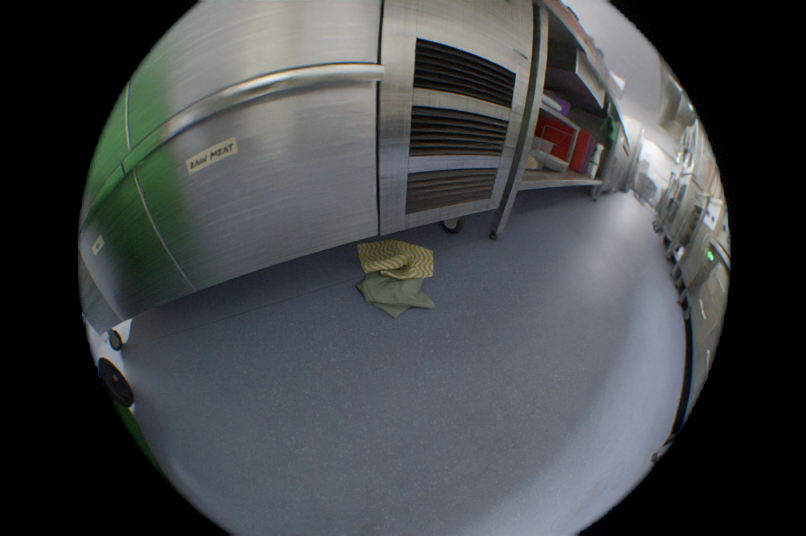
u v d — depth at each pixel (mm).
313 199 326
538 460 195
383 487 189
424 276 550
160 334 280
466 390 340
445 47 229
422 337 431
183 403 182
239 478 116
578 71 313
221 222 254
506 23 186
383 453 244
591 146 823
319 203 337
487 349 408
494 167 473
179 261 230
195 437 134
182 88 77
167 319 329
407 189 413
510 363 378
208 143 168
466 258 627
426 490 185
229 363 317
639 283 554
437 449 251
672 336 267
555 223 860
